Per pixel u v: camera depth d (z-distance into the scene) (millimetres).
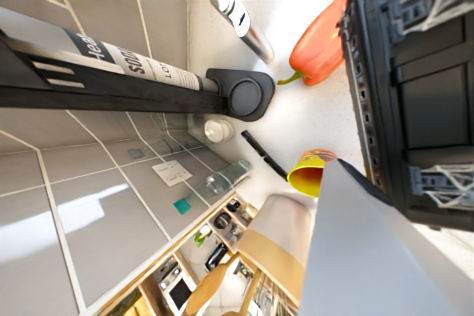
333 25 100
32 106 99
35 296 124
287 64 182
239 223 2038
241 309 142
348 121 173
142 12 202
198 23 238
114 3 179
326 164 58
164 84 156
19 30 89
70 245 160
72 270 145
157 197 251
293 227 250
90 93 116
